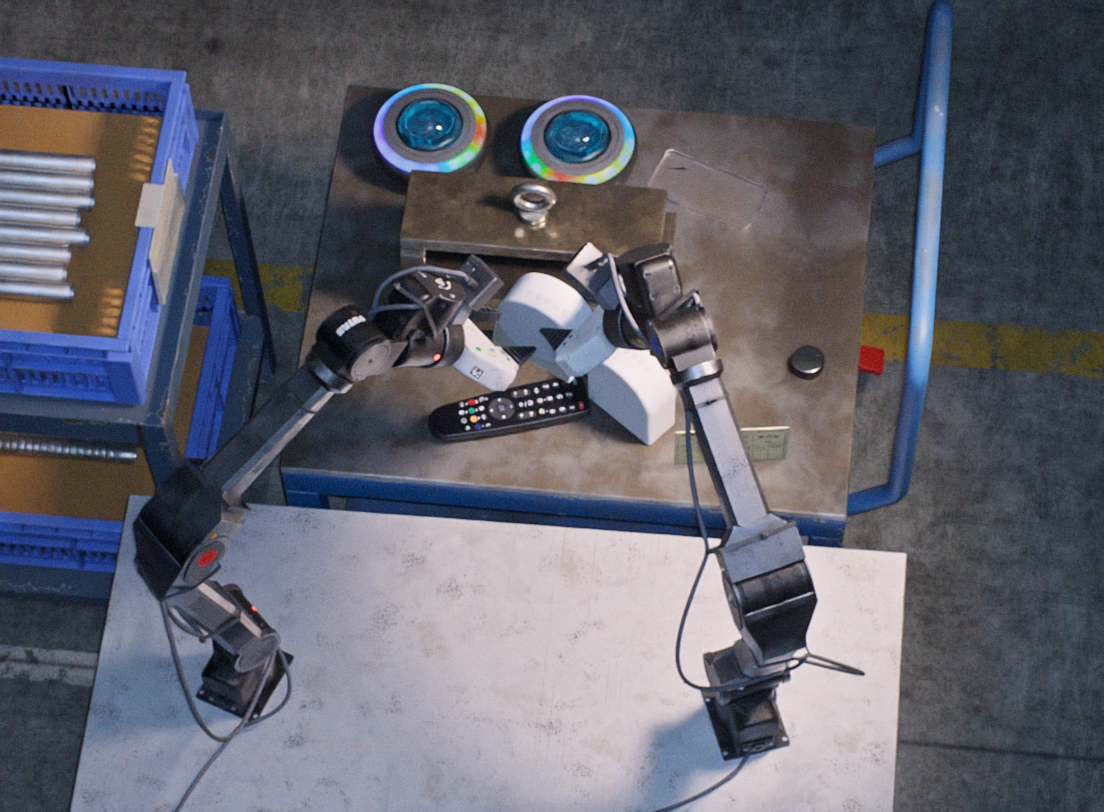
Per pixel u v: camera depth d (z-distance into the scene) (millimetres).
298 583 3674
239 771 3558
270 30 4768
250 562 3689
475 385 3744
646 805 3529
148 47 4757
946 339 4479
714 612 3646
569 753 3562
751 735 3509
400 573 3678
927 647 4242
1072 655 4232
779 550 3184
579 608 3652
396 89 3958
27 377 3717
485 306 3414
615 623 3641
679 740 3567
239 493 3228
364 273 3825
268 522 3714
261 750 3571
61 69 3802
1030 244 4555
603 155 3819
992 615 4263
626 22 4763
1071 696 4202
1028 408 4421
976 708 4196
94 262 3756
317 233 4586
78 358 3635
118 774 3559
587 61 4729
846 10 4767
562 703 3593
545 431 3712
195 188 3890
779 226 3847
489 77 4718
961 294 4515
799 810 3523
